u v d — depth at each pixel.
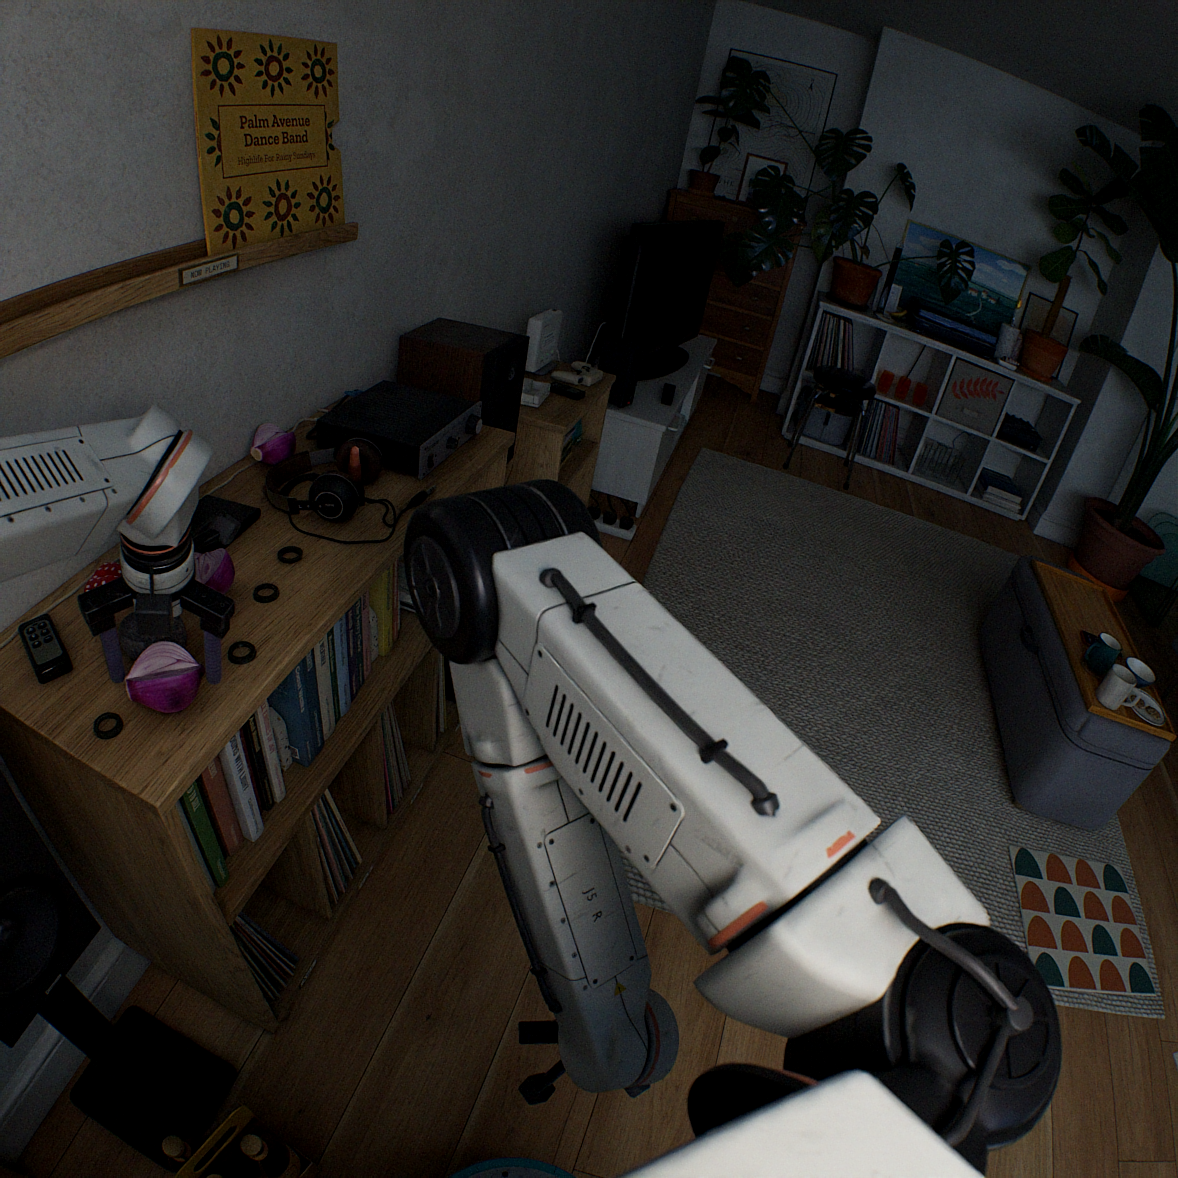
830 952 0.256
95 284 0.650
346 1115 0.972
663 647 0.372
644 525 2.681
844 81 3.164
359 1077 1.033
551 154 1.860
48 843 0.814
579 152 2.071
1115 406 2.947
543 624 0.372
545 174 1.878
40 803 0.728
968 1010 0.235
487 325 1.895
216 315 0.892
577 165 2.101
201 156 0.697
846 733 1.942
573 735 0.373
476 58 1.253
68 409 0.691
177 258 0.760
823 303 3.222
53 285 0.592
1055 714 1.662
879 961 0.258
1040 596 1.972
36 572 0.712
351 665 1.027
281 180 0.850
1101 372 2.956
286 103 0.802
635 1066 0.480
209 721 0.648
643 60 2.320
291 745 0.933
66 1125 0.796
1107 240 2.677
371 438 1.067
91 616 0.519
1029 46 2.073
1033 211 2.940
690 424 3.592
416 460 1.067
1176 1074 1.118
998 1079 0.213
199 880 0.665
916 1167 0.156
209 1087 0.929
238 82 0.705
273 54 0.741
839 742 1.907
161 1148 0.817
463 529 0.405
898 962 0.261
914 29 2.529
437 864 1.425
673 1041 0.504
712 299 3.762
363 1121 0.971
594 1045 0.480
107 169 0.601
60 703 0.615
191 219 0.766
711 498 2.947
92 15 0.470
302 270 1.044
